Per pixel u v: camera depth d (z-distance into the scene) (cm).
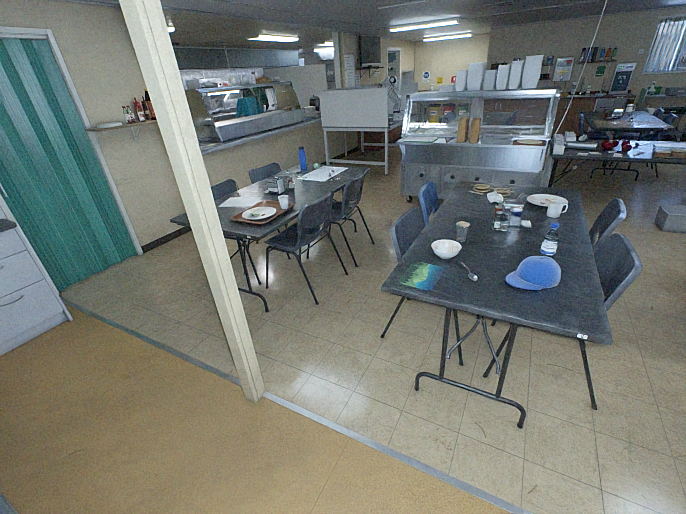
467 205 241.1
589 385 170.9
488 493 144.2
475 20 617.4
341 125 582.2
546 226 202.8
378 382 199.5
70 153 300.1
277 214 243.5
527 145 335.7
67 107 293.5
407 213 214.7
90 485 158.1
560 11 579.7
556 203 214.8
